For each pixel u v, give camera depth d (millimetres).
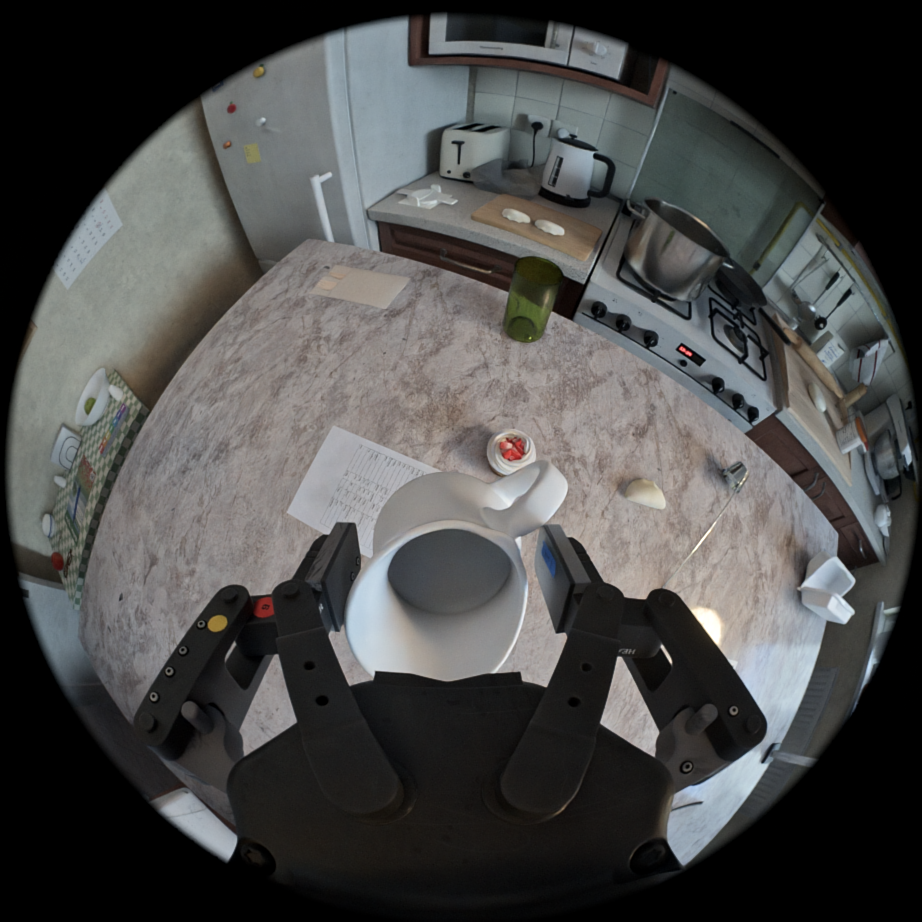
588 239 633
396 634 116
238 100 227
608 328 711
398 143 566
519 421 494
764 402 573
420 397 500
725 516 461
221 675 53
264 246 859
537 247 623
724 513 463
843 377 617
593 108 475
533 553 433
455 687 58
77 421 521
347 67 228
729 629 395
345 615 98
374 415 487
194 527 413
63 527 471
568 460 478
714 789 264
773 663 362
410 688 56
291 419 479
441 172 719
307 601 75
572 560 98
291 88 240
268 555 411
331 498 443
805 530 458
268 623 72
